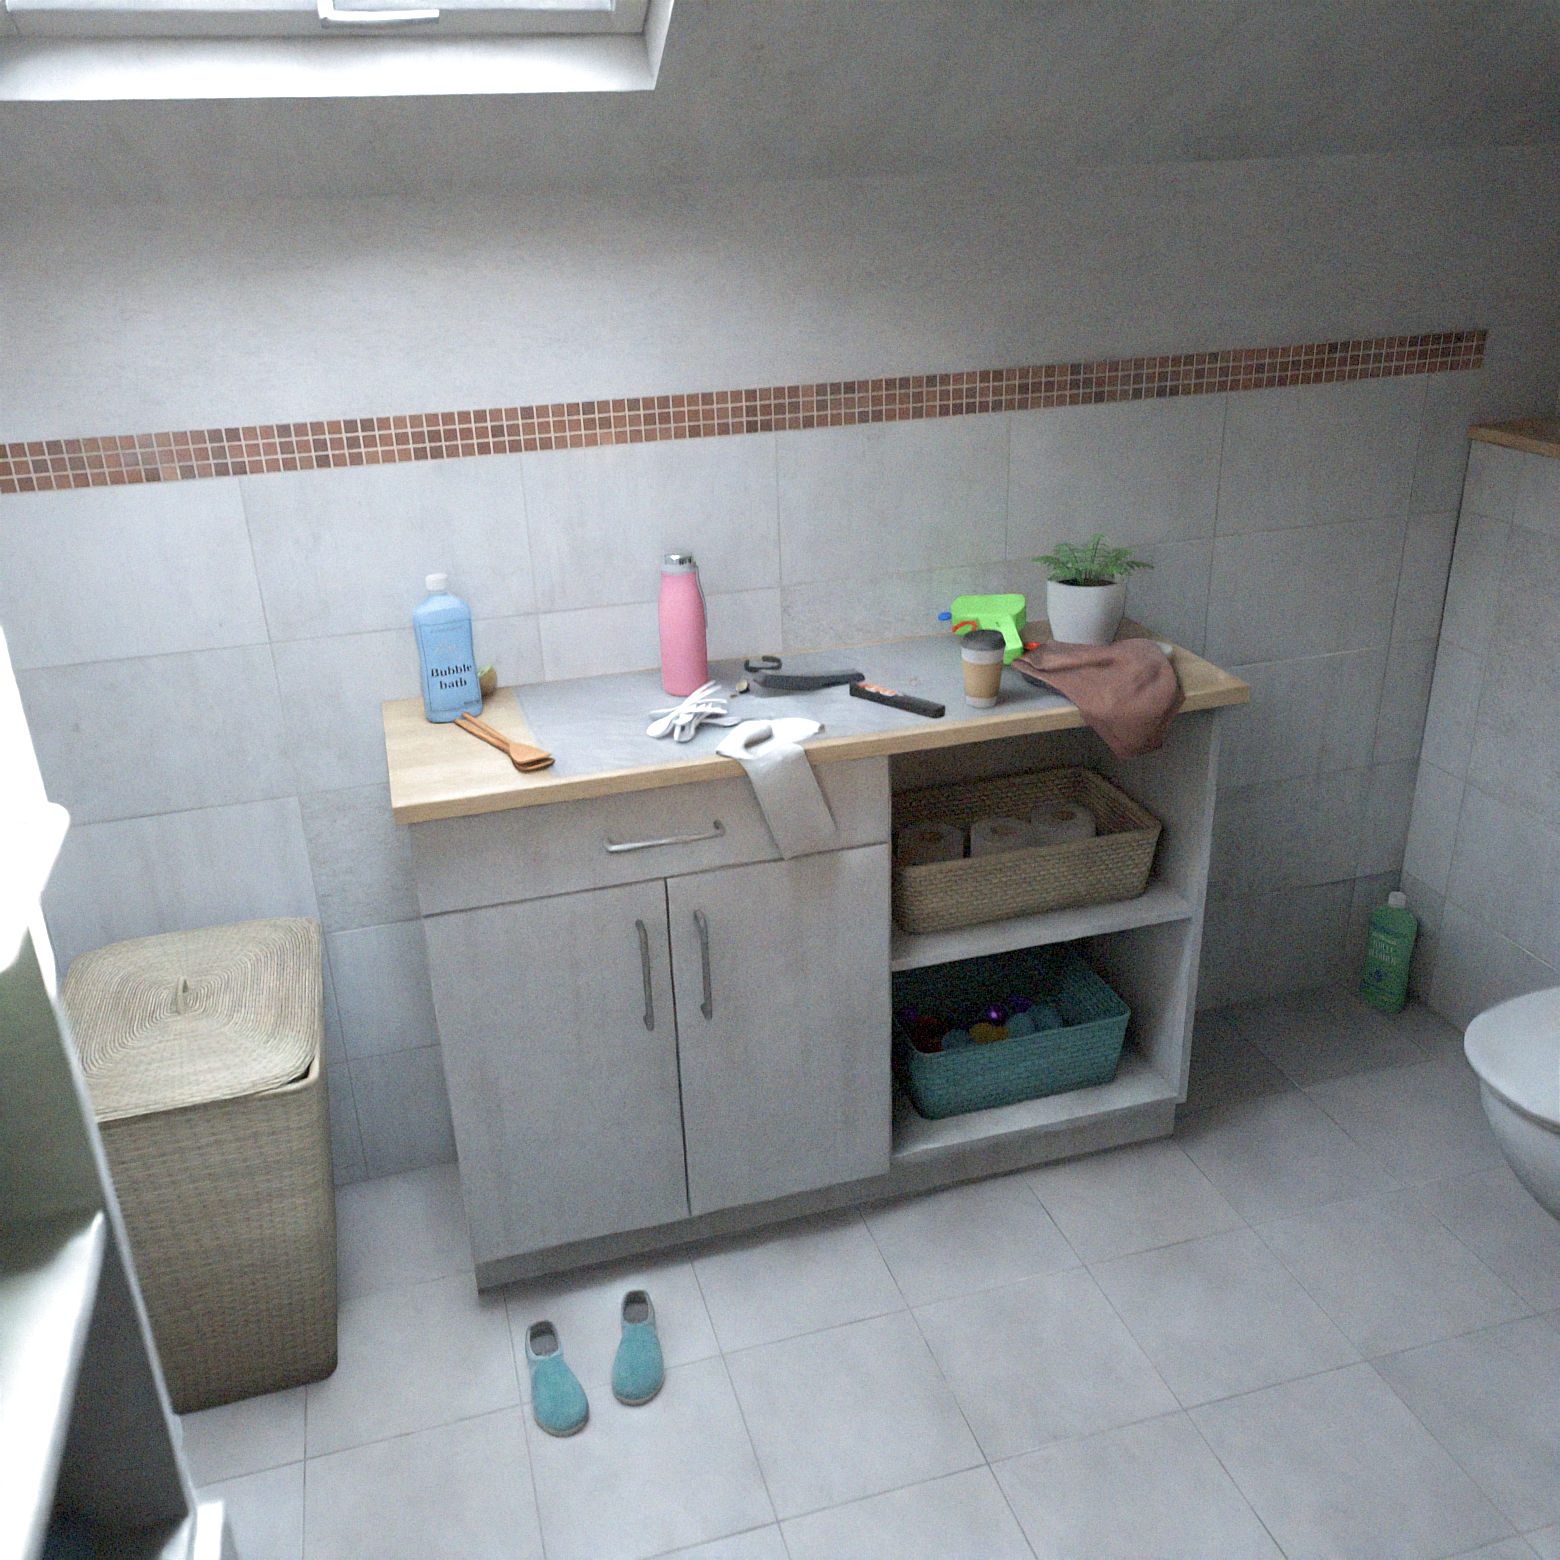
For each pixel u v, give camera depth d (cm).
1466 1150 254.8
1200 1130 262.0
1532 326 258.4
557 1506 193.7
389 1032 246.9
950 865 226.0
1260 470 253.1
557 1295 229.2
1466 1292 224.1
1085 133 214.8
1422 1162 252.2
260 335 201.0
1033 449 239.4
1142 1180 249.9
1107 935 269.6
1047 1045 246.3
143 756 217.6
